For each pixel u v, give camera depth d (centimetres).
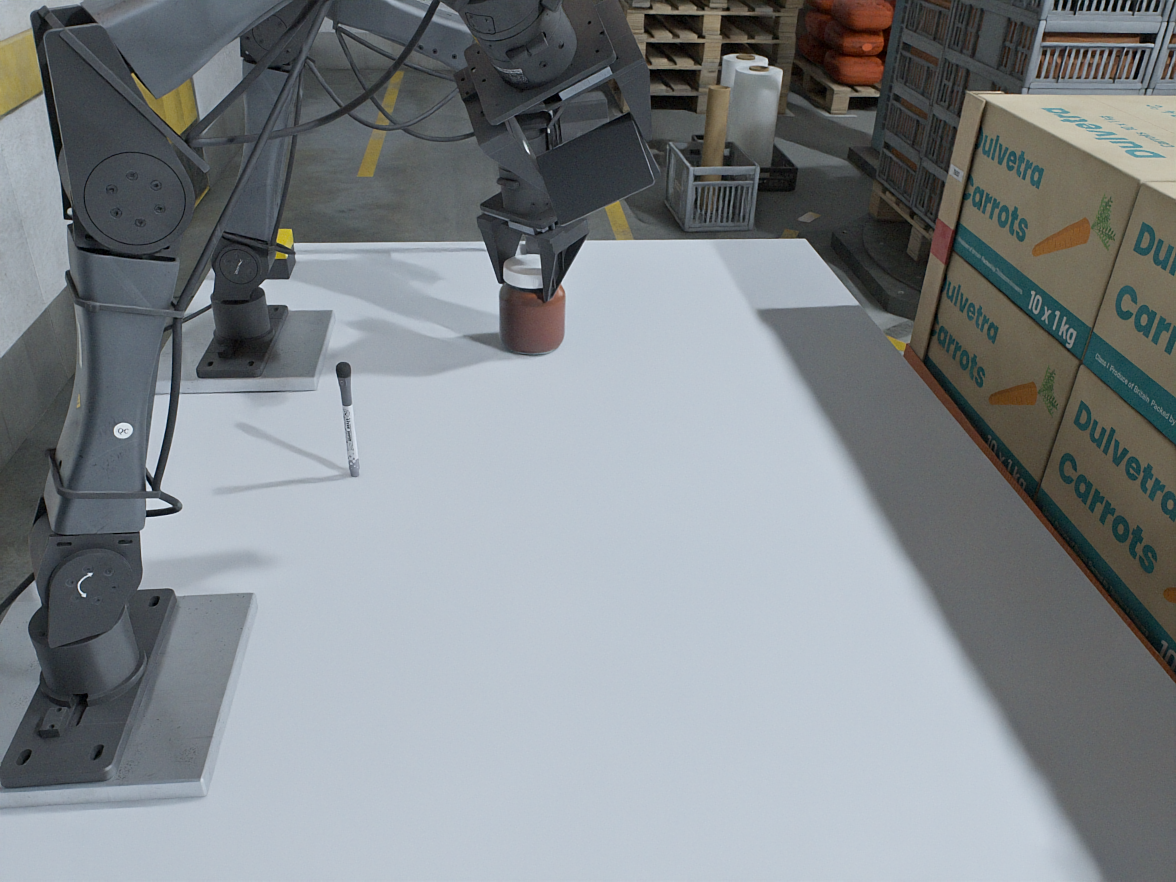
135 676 72.3
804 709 75.7
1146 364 95.5
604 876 63.1
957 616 85.4
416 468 103.0
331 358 124.0
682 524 95.8
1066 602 87.3
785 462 105.9
